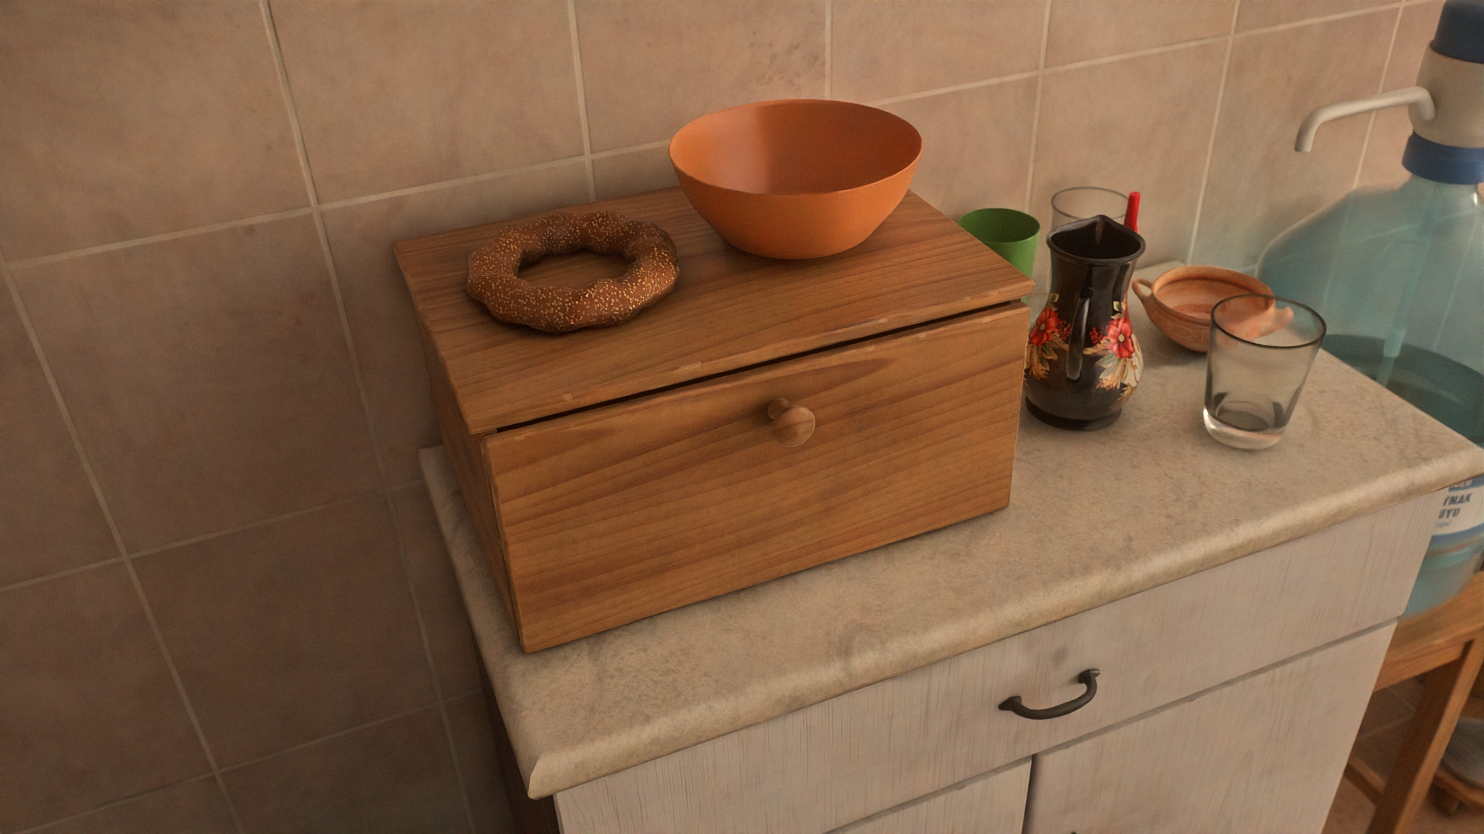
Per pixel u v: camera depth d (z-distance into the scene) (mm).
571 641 798
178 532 954
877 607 813
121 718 1022
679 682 764
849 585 832
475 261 792
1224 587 918
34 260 811
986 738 901
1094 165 1115
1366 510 901
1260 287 1055
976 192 1080
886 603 816
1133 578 838
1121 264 889
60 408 869
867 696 821
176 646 1006
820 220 765
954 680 849
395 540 1035
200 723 1055
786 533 809
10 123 765
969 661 845
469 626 1102
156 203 822
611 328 760
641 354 733
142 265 839
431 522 1039
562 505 726
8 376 843
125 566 951
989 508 873
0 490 882
